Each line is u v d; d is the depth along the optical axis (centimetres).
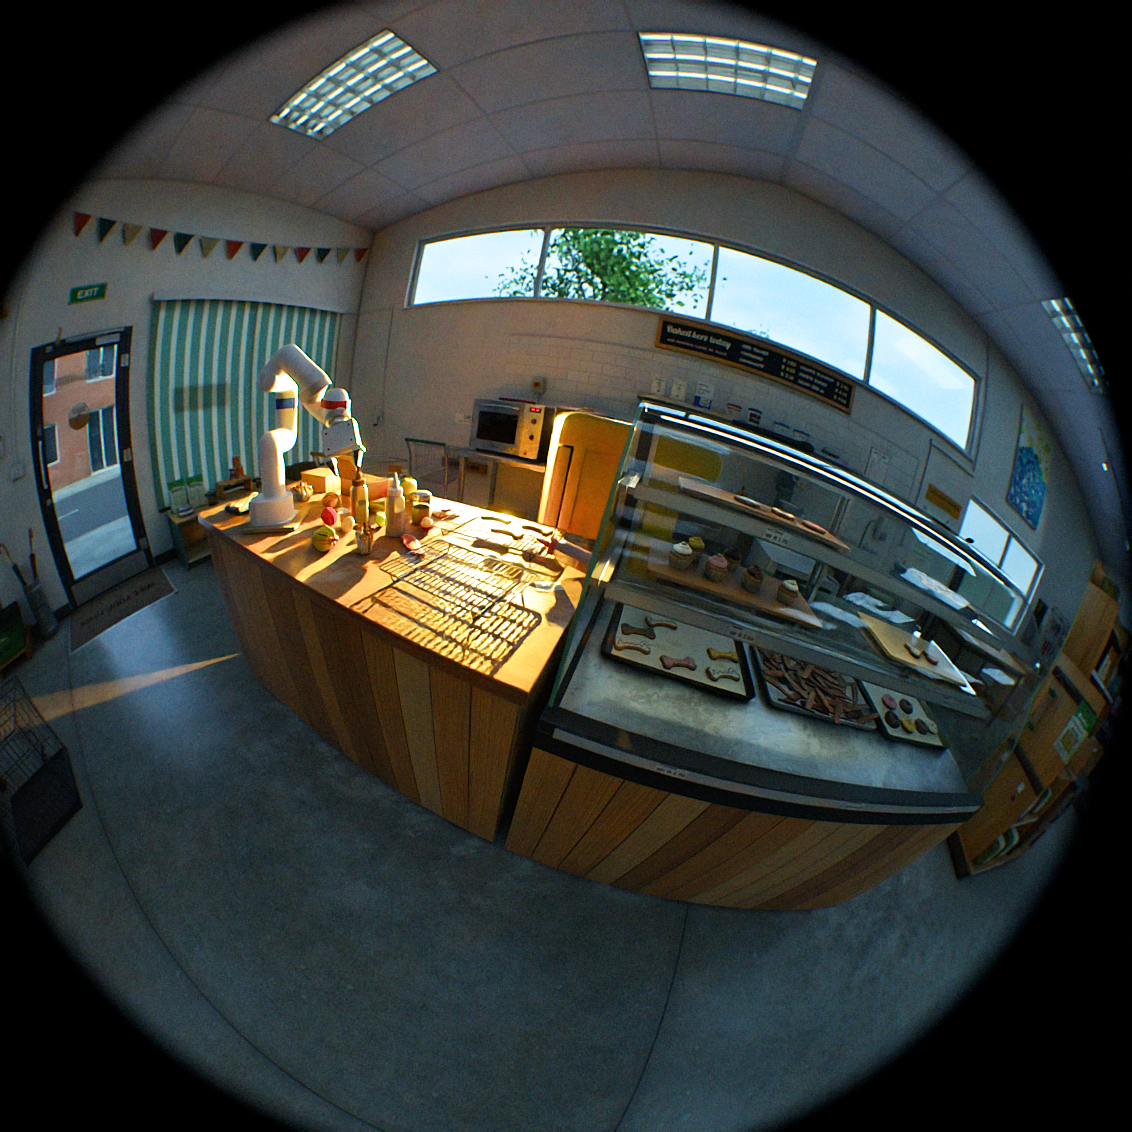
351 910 61.6
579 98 72.1
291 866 66.7
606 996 47.1
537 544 102.9
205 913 34.8
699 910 72.7
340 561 75.2
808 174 75.4
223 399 200.1
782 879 52.9
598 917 73.5
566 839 71.5
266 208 121.9
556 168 163.4
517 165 159.5
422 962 52.7
